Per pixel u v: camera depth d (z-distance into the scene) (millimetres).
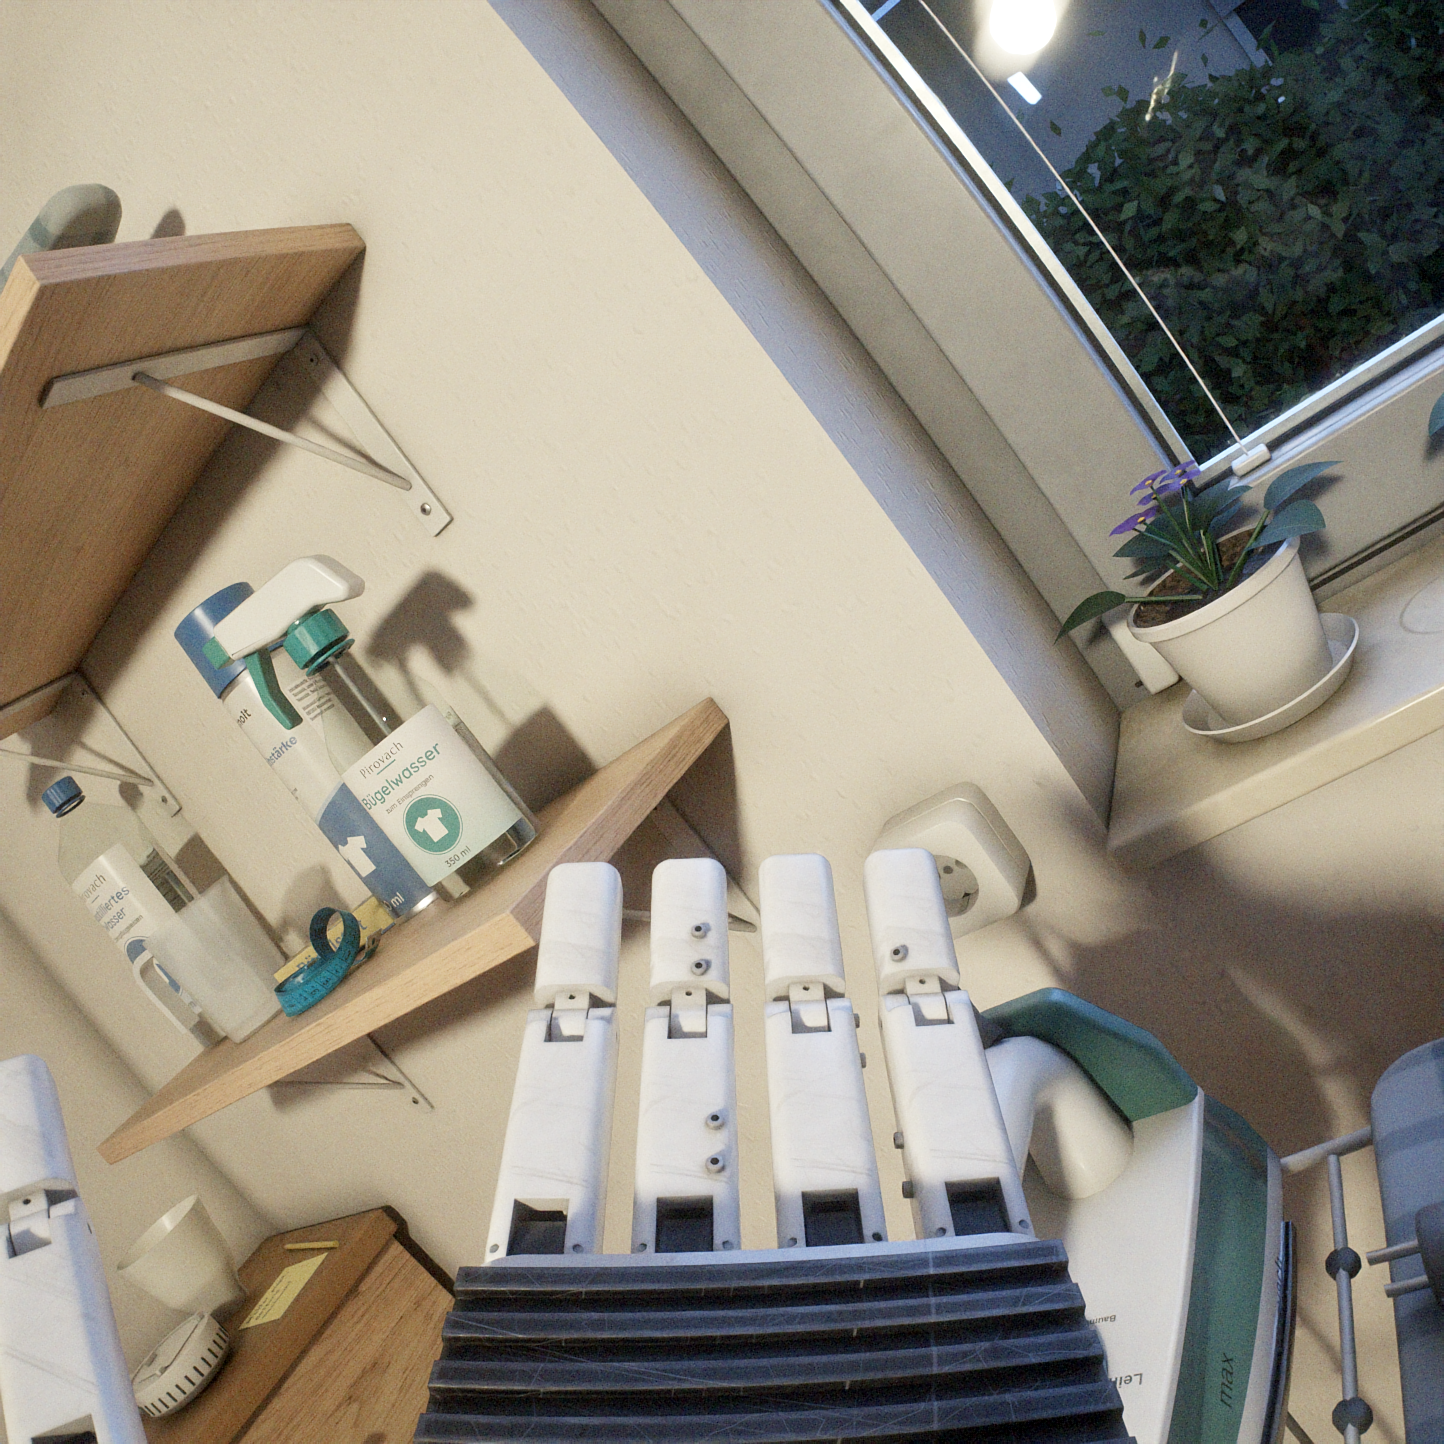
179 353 512
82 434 512
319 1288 907
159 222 608
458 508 615
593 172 499
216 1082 593
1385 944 515
